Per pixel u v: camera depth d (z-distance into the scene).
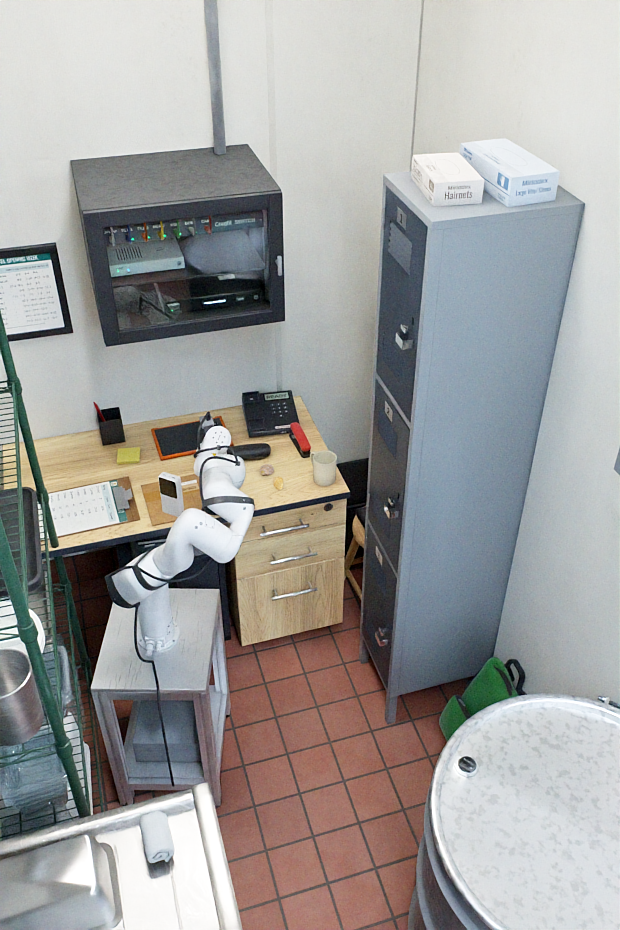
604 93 1.819
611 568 2.127
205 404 3.185
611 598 2.152
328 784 2.816
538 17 2.003
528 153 2.012
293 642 3.282
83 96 2.434
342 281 3.050
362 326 3.190
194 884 1.672
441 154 2.040
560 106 1.983
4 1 2.241
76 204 2.608
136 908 1.635
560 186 2.034
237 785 2.810
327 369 3.259
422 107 2.705
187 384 3.110
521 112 2.149
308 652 3.245
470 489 2.409
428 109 2.665
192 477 2.882
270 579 3.018
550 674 2.555
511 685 2.740
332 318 3.130
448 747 1.939
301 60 2.556
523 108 2.137
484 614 2.785
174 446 3.003
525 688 2.743
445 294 1.988
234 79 2.531
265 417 3.103
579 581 2.291
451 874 1.714
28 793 2.347
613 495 2.060
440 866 1.789
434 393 2.157
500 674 2.754
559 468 2.285
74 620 2.820
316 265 2.980
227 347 3.068
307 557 3.008
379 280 2.252
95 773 2.840
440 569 2.580
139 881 1.676
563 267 2.045
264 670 3.177
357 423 3.463
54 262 2.673
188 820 1.775
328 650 3.253
